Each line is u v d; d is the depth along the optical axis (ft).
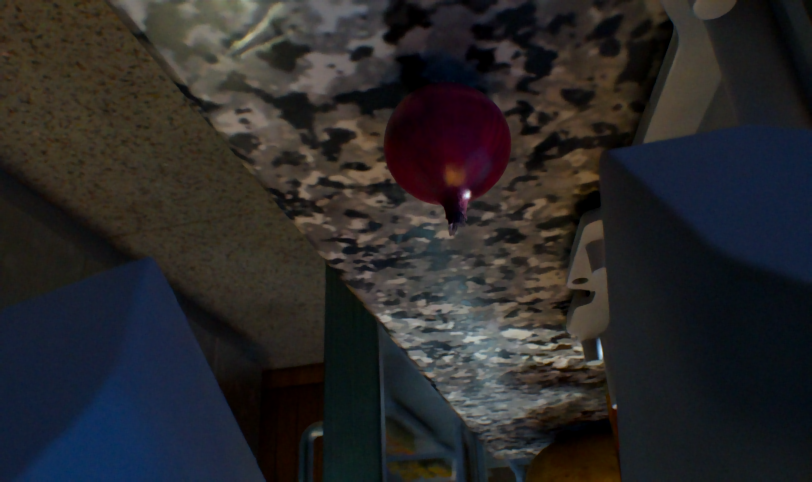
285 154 0.496
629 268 0.169
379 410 1.833
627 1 0.385
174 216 6.521
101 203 6.246
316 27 0.389
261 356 10.209
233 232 6.860
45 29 4.393
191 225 6.690
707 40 0.379
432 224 0.600
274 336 9.503
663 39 0.414
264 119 0.459
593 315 0.746
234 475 0.176
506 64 0.425
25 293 5.390
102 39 4.496
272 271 7.693
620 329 0.200
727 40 0.340
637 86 0.451
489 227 0.610
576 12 0.391
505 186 0.551
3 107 5.025
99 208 6.319
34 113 5.103
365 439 1.806
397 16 0.385
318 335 9.567
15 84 4.820
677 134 0.457
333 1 0.373
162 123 5.291
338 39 0.398
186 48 0.398
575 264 0.628
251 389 8.905
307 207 0.562
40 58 4.614
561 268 0.696
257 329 9.233
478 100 0.398
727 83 0.339
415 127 0.392
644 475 0.203
